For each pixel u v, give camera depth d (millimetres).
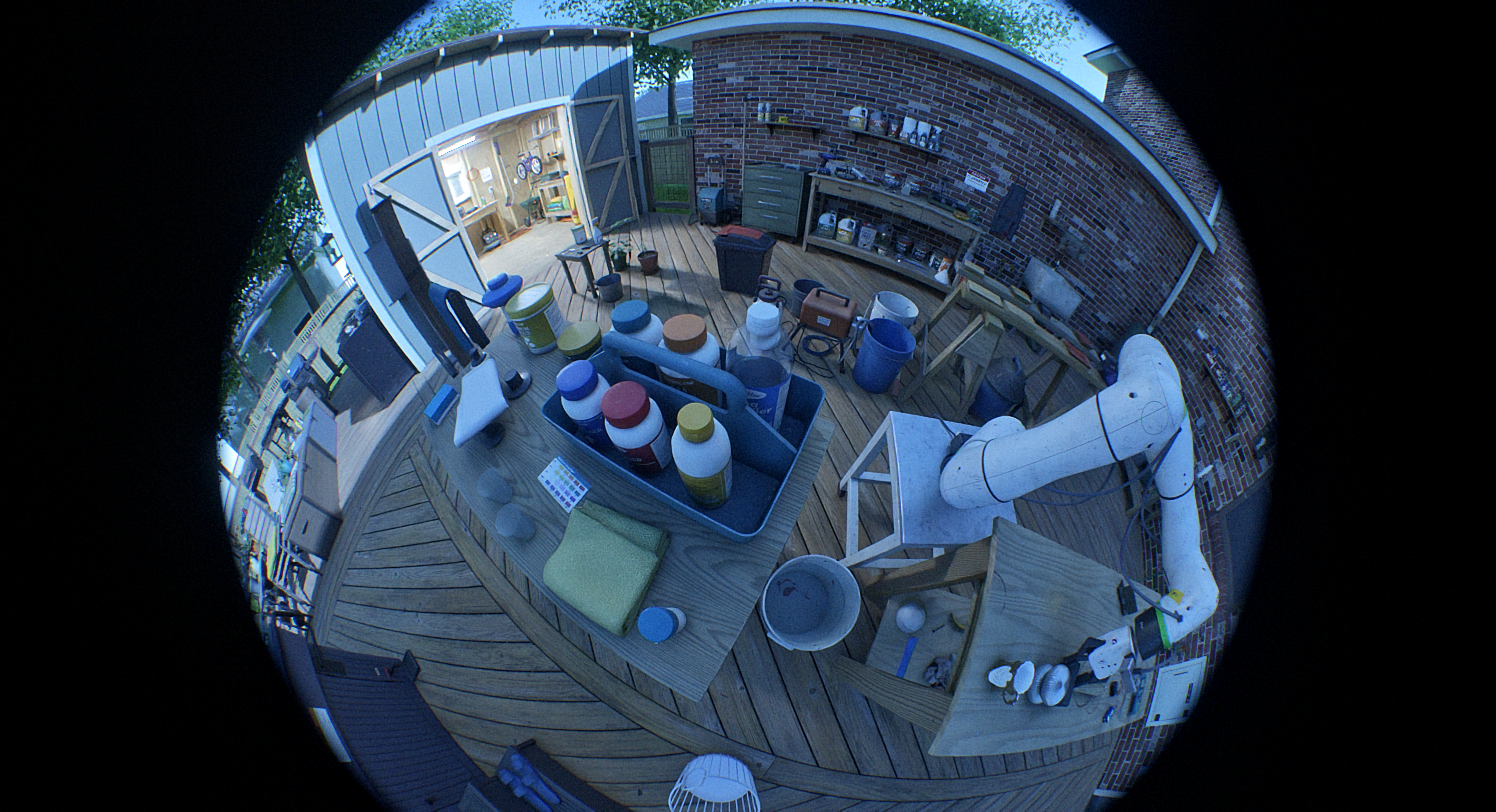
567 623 938
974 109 1106
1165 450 138
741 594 354
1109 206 812
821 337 1960
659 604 340
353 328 974
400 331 1415
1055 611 324
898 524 668
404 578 821
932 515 653
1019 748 159
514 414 504
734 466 458
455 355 967
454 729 414
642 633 243
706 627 327
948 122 1372
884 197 1969
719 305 2147
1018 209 1605
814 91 1689
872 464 1428
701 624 329
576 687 776
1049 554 401
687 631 322
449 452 441
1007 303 998
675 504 347
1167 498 136
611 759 594
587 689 787
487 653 761
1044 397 1501
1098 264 1326
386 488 1106
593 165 2410
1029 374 1457
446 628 759
